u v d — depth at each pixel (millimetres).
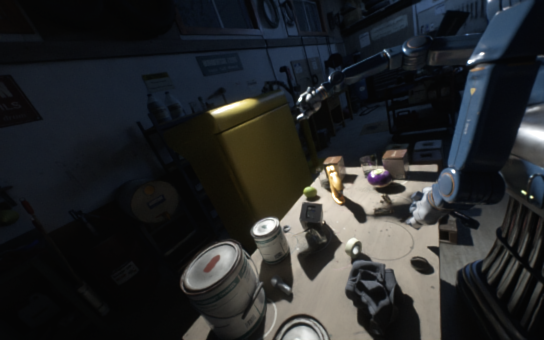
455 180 345
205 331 527
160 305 1617
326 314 466
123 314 1663
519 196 594
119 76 1975
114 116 1936
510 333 697
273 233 627
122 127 1982
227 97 2955
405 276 485
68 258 1669
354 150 3272
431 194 438
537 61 265
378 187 860
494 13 300
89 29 1810
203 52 2678
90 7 1703
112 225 1813
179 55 2432
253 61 3383
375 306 406
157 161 2214
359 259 570
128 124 2020
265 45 3571
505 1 282
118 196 1747
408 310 420
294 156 1692
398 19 5413
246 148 1250
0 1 1441
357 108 5958
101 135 1859
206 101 2692
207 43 2687
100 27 1869
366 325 421
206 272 463
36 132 1564
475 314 835
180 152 1482
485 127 303
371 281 439
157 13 2087
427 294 435
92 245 1577
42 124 1588
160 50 2236
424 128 2711
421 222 476
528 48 260
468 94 326
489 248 1169
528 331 662
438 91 2628
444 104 3515
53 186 1623
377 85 6006
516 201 665
